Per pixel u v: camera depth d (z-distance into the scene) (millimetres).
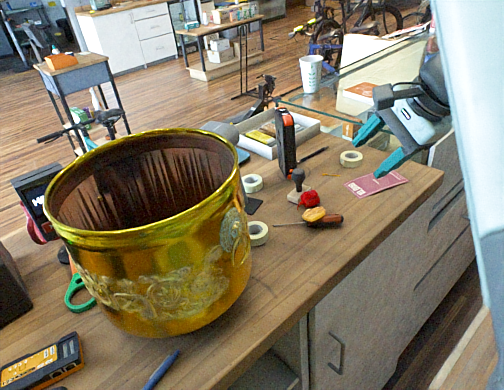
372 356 1033
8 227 2510
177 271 444
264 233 716
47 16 8477
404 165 894
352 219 750
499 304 109
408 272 964
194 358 534
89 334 588
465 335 1500
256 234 718
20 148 3627
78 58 2608
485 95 111
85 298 653
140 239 406
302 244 706
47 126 4055
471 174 117
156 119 3853
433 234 1070
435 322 1563
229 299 531
